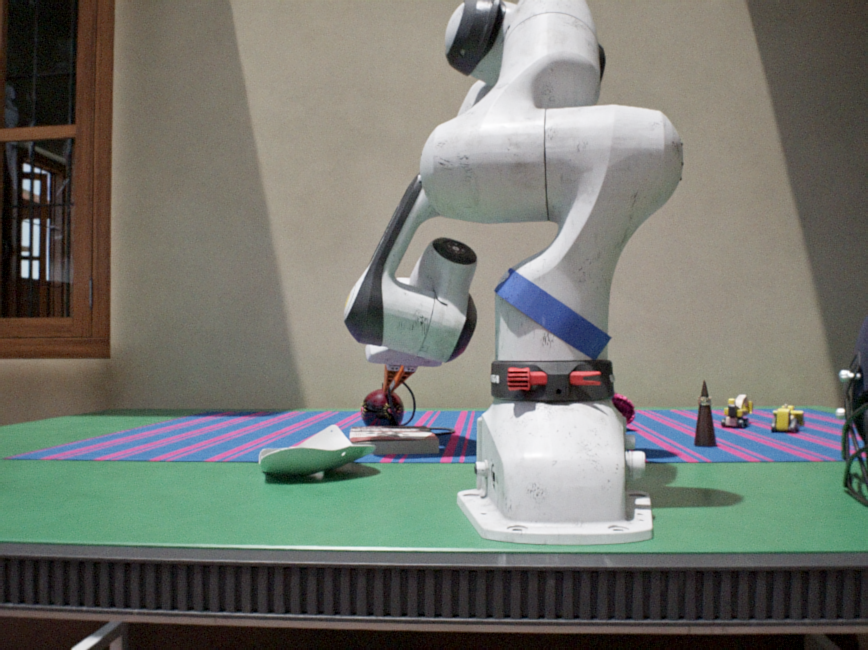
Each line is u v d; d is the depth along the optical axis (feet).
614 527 1.931
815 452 3.335
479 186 2.285
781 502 2.311
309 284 6.440
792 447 3.511
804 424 4.186
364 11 6.461
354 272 6.405
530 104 2.383
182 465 3.200
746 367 6.071
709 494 2.461
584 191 2.201
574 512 1.930
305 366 6.423
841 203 6.033
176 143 6.594
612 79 6.242
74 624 6.559
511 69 2.504
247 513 2.258
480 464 2.291
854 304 6.001
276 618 1.771
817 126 6.069
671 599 1.703
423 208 3.339
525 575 1.741
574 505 1.932
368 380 6.367
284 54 6.519
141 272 6.590
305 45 6.503
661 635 6.072
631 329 6.169
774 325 6.059
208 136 6.567
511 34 2.704
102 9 6.736
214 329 6.510
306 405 6.413
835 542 1.828
